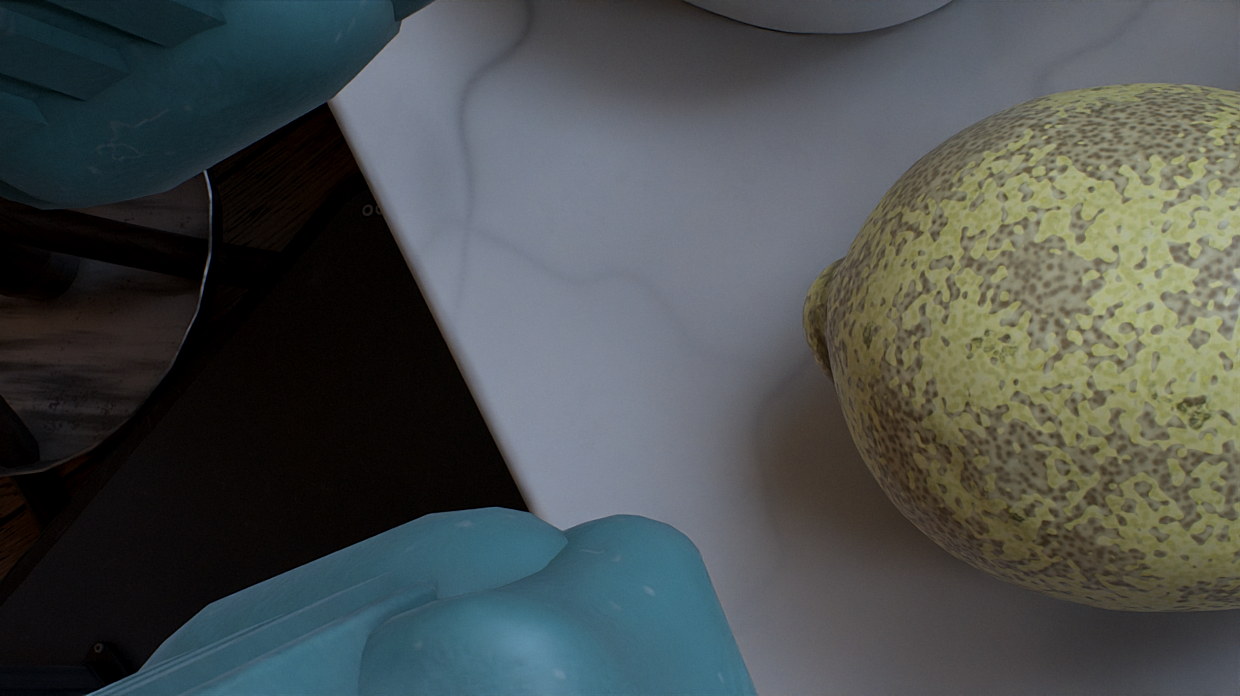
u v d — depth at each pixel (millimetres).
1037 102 236
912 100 297
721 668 61
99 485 953
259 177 1256
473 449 876
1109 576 221
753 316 300
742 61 310
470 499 871
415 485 884
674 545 63
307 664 53
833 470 290
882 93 299
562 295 314
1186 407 205
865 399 233
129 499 943
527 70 325
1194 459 207
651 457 302
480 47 329
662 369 304
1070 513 216
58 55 64
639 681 56
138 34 64
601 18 321
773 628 289
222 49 65
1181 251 208
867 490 287
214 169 1271
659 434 302
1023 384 212
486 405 316
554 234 317
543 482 308
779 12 297
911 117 297
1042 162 220
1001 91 292
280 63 66
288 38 66
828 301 246
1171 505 210
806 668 286
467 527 63
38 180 71
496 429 314
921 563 282
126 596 932
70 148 69
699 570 63
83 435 1113
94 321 1127
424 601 59
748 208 304
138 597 930
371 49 69
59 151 69
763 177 304
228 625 65
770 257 301
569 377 310
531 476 309
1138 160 214
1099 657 270
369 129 335
